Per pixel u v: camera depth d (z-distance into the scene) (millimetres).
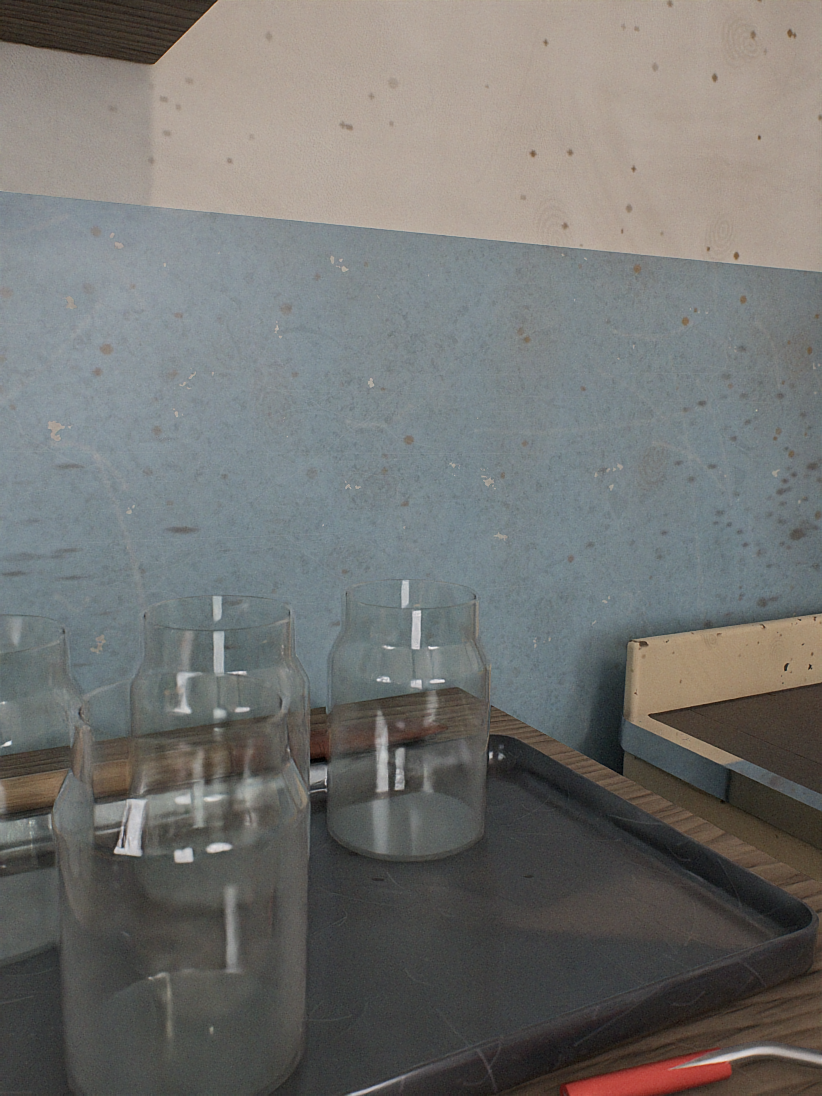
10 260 642
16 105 630
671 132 877
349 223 748
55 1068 376
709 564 984
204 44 678
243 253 714
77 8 559
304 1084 371
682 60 871
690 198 899
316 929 473
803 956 442
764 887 484
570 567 901
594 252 859
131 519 706
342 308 756
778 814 719
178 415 710
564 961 452
